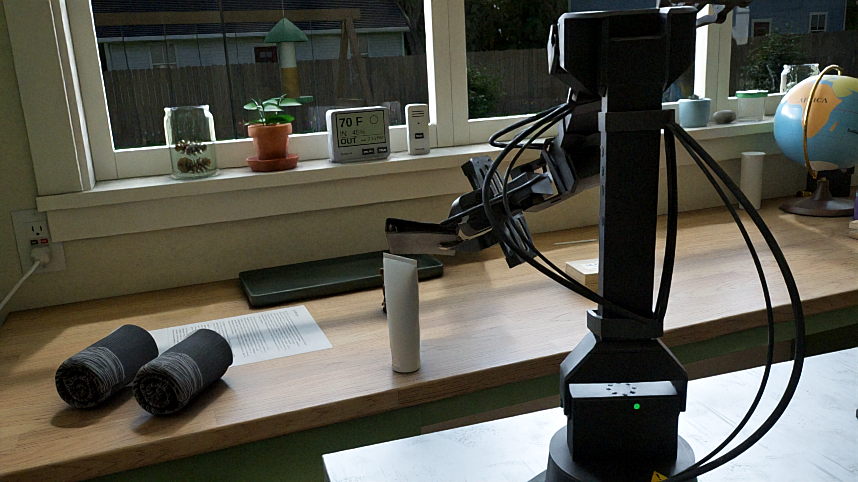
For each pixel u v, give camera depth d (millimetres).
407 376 924
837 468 721
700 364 1910
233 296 1292
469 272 1360
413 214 1520
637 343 582
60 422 850
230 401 881
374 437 914
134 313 1229
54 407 890
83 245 1299
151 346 955
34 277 1281
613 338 584
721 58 1857
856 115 1548
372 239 1498
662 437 602
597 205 1683
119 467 787
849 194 1841
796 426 804
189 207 1339
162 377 836
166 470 825
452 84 1606
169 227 1334
